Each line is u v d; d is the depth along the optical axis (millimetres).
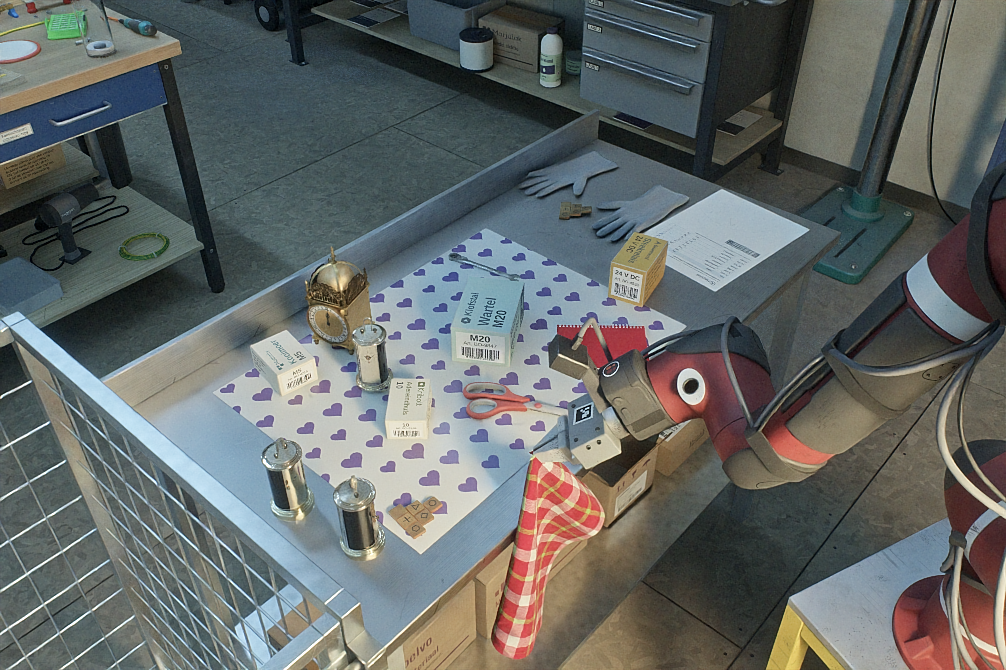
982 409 2606
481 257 1700
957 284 748
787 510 2321
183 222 3006
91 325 2906
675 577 2164
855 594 1263
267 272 3131
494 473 1284
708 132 3072
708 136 3079
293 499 1207
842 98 3436
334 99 4191
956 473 736
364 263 1651
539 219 1805
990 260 720
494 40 3901
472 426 1356
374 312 1571
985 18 2984
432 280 1643
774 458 925
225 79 4360
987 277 718
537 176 1924
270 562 944
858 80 3362
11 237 2936
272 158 3757
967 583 1083
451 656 1710
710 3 2849
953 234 759
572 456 1102
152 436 1065
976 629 1102
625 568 1889
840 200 3409
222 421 1367
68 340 2848
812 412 876
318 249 3240
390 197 3517
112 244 2905
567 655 1736
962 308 753
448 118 4041
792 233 1764
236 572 2177
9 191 3120
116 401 1111
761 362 1022
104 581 2158
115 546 1536
